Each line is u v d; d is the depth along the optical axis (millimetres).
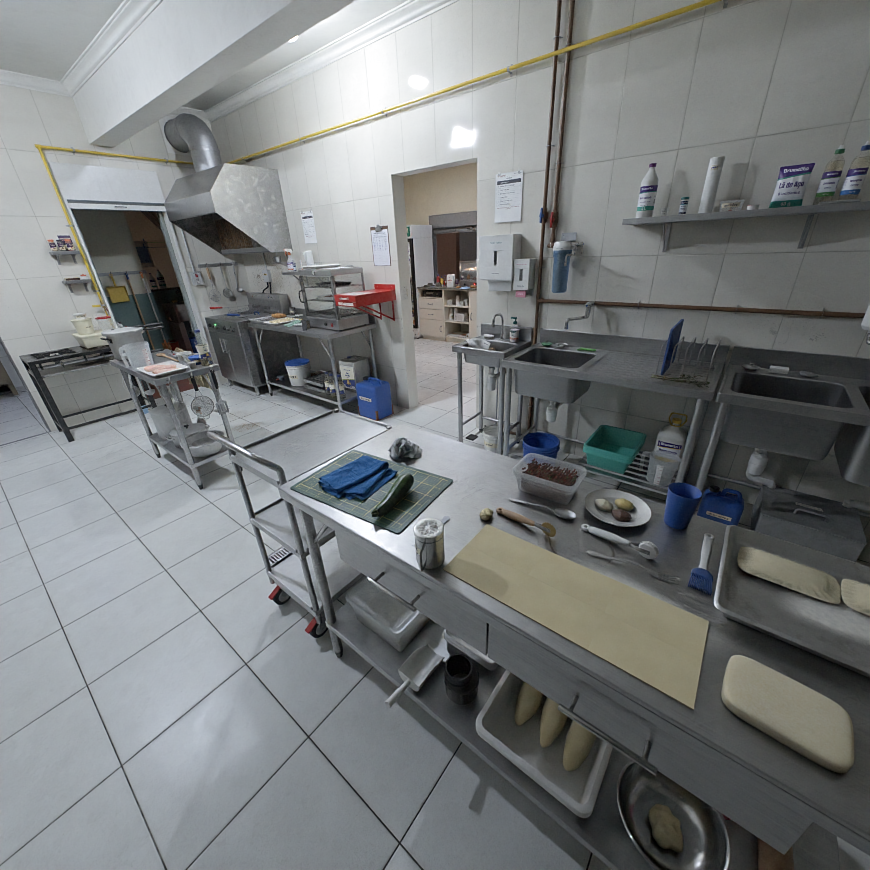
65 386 4007
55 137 3541
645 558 916
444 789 1234
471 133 2676
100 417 4296
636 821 985
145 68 2662
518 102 2429
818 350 2002
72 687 1583
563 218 2515
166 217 4336
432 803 1205
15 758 1364
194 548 2306
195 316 4842
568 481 1127
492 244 2747
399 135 3019
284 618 1837
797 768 547
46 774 1317
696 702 630
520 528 1030
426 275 6955
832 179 1692
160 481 3017
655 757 677
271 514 1723
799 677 658
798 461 2225
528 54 2303
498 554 945
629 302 2459
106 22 2622
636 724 676
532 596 829
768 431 1831
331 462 1390
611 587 841
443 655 1408
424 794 1225
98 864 1115
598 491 1138
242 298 5176
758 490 2402
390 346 3954
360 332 4161
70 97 3554
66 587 2073
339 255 3923
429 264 6946
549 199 2525
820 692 635
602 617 776
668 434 2360
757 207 1832
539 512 1088
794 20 1666
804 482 2244
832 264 1860
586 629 754
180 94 2686
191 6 2160
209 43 2180
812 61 1677
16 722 1471
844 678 653
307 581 1549
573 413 2979
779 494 2193
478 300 3127
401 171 3126
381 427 1746
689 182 2070
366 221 3542
